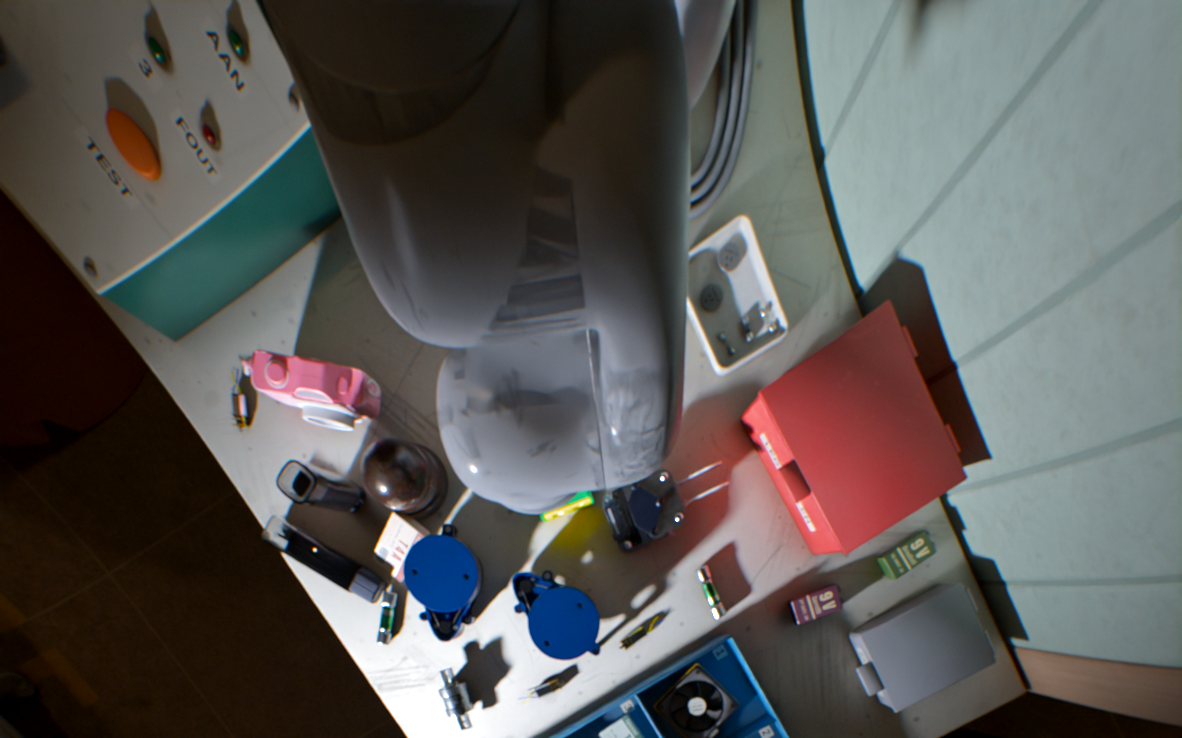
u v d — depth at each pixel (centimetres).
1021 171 43.5
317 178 55.0
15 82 52.7
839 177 56.8
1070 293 43.2
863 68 52.3
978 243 47.0
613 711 68.9
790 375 53.1
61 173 53.3
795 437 54.2
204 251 55.3
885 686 64.0
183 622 153.7
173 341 62.1
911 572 65.1
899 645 63.0
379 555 64.4
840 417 53.7
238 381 62.6
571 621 61.4
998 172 44.6
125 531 149.2
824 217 58.3
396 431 63.3
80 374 132.2
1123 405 43.0
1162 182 38.5
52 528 149.6
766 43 56.5
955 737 141.4
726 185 58.0
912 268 52.9
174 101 52.0
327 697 157.1
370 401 58.5
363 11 19.1
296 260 60.2
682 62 22.8
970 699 67.9
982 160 45.4
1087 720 153.3
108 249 54.0
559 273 23.7
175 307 58.4
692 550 65.1
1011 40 43.0
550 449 31.4
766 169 57.7
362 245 24.1
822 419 53.8
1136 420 42.8
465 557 60.3
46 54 52.2
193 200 52.9
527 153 21.5
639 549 65.2
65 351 127.8
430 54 19.5
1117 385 42.8
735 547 64.9
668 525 61.1
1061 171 41.8
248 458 64.2
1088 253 41.6
